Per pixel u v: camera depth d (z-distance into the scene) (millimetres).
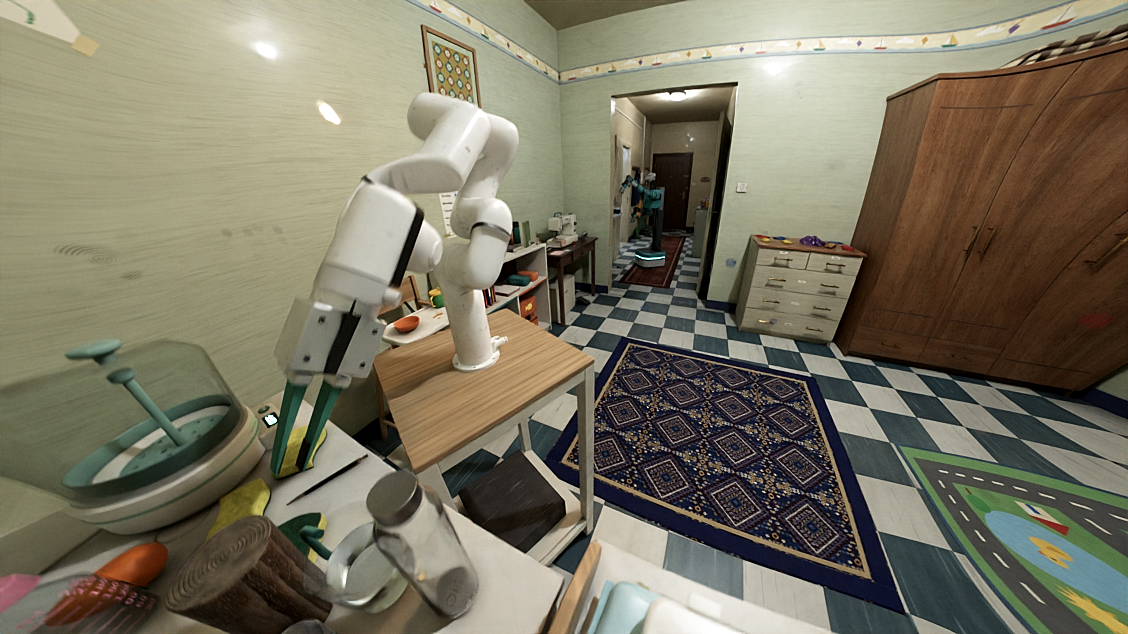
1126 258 1194
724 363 2109
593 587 311
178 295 768
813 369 1986
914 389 1692
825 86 1907
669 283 3808
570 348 766
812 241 2164
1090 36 1077
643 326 2711
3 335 535
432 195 1683
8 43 513
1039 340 1439
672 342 2425
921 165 1452
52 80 539
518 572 327
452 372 678
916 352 1834
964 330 1633
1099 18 1257
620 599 268
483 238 539
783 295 2250
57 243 561
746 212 2531
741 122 2268
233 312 921
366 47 1164
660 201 4107
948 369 1795
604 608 274
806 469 1269
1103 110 1073
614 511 1166
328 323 258
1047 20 1298
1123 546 849
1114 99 1057
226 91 778
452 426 521
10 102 516
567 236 2862
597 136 2842
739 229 2615
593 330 2668
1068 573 780
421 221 325
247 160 882
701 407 1706
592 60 2562
